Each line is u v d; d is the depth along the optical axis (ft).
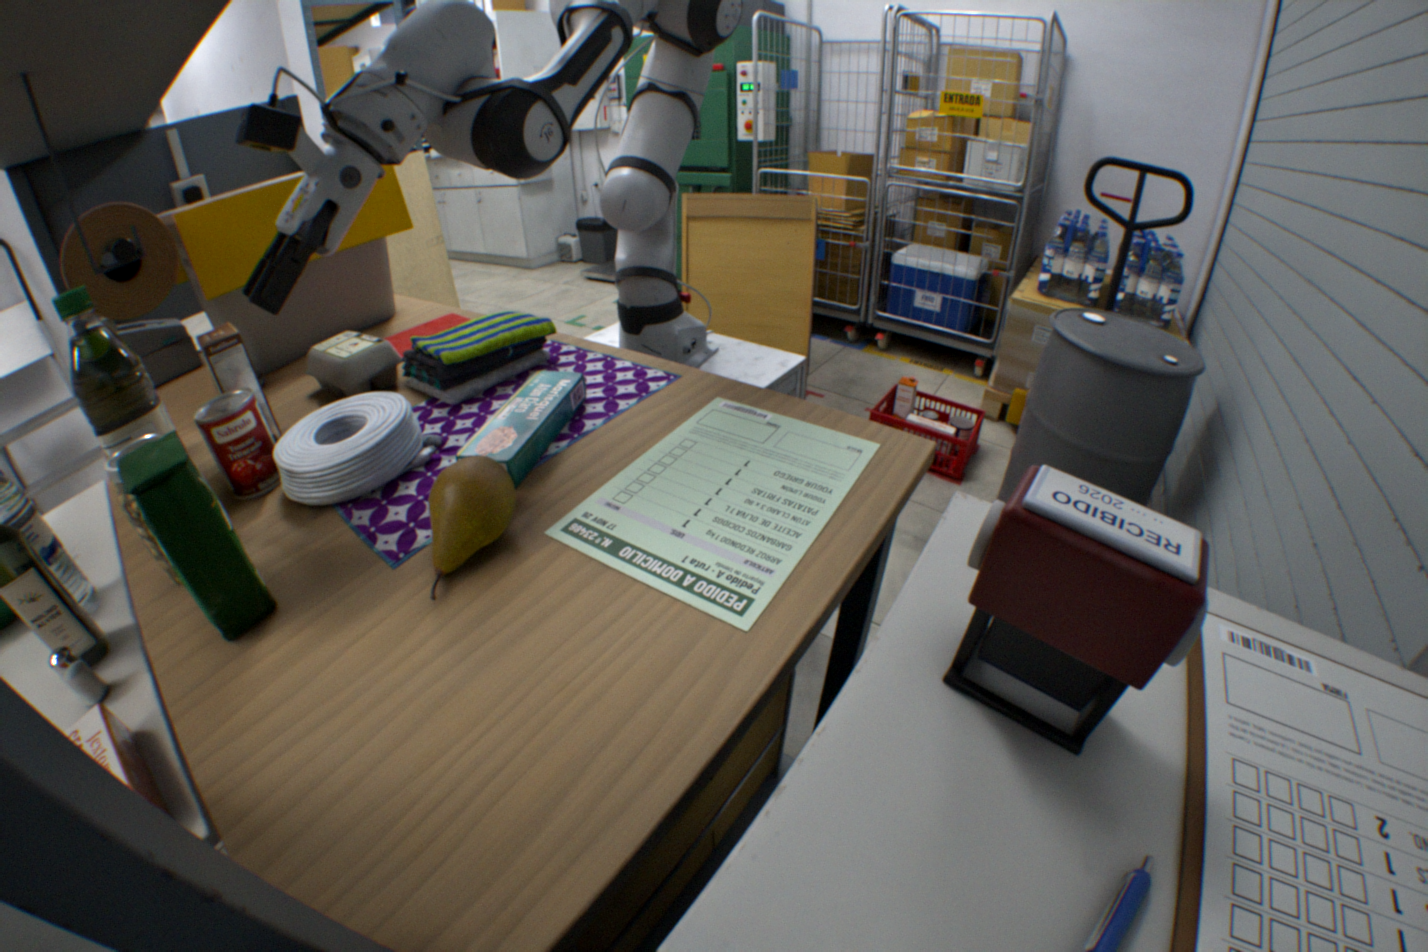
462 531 1.465
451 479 1.473
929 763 0.727
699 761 1.082
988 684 0.823
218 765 1.006
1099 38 6.828
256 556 1.586
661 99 2.560
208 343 1.733
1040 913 0.542
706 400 2.282
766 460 1.922
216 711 1.120
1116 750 0.701
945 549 1.077
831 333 10.658
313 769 1.029
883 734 0.771
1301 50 3.204
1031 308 6.834
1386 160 1.927
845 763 0.739
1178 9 5.843
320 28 7.481
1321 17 2.762
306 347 3.005
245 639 1.310
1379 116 1.989
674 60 2.433
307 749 1.067
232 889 0.399
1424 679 0.669
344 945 0.547
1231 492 3.661
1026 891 0.567
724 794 2.702
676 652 1.306
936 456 6.912
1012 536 0.645
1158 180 7.463
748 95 9.036
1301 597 2.194
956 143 7.658
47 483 4.934
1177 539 0.556
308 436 1.828
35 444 5.102
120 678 1.731
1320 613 1.971
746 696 1.204
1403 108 1.742
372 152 1.533
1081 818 0.630
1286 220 3.444
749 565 1.526
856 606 2.361
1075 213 7.250
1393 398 1.746
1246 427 3.671
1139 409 4.135
